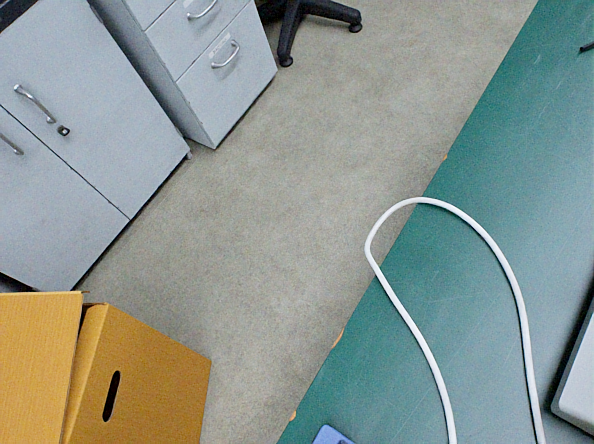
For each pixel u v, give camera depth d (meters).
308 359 1.191
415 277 0.412
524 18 1.633
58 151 1.214
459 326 0.382
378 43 1.750
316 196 1.451
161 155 1.523
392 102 1.579
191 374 1.128
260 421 1.140
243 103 1.632
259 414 1.150
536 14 0.544
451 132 1.454
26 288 1.466
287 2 1.823
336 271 1.301
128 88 1.317
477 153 0.464
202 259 1.432
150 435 0.938
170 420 1.018
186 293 1.382
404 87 1.601
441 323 0.386
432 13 1.763
